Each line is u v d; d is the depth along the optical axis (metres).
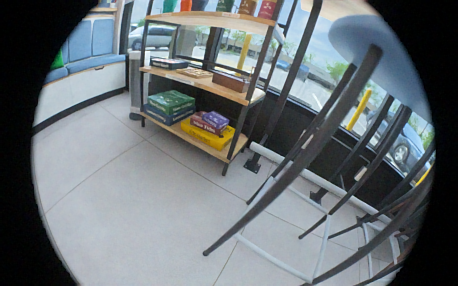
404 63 0.069
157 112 0.831
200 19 0.517
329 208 0.839
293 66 0.561
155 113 0.843
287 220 0.709
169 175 0.740
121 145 0.785
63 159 0.525
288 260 0.535
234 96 0.573
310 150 0.182
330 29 0.143
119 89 1.286
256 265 0.499
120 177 0.625
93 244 0.343
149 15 0.489
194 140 0.808
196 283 0.394
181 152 0.896
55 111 0.635
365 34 0.086
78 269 0.234
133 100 1.001
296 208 0.785
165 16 0.473
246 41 2.097
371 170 0.294
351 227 0.509
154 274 0.371
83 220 0.386
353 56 0.179
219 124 0.757
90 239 0.350
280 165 0.493
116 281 0.288
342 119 0.148
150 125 1.021
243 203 0.734
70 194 0.426
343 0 0.222
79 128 0.754
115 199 0.531
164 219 0.556
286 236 0.633
